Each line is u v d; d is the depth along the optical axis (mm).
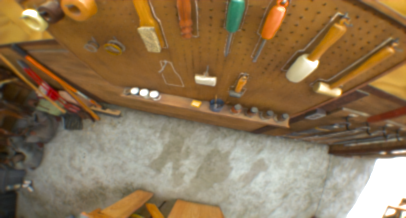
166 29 356
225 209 1402
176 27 344
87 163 1586
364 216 1167
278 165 1602
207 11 275
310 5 194
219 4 250
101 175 1535
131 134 1754
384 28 163
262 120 839
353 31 209
